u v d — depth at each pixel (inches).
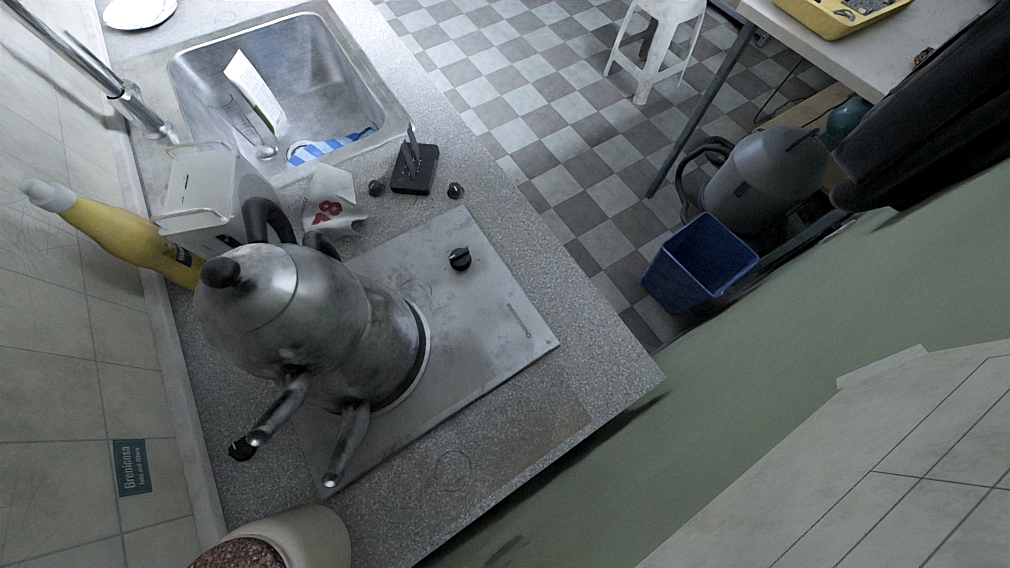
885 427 5.60
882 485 4.61
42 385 13.54
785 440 7.14
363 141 26.54
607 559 7.52
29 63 22.26
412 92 28.88
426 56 84.55
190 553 15.28
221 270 9.75
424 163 24.82
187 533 15.63
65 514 12.12
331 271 12.44
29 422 12.56
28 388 13.07
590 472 14.88
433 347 19.79
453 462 17.86
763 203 53.90
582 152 72.46
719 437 9.69
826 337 11.67
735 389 12.74
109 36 31.62
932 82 20.61
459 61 83.88
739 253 50.28
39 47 23.97
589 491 12.60
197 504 16.39
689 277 47.49
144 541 13.90
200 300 10.46
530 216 23.98
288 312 10.99
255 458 17.88
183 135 26.69
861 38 34.61
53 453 12.72
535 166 70.89
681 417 13.82
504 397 19.16
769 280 46.55
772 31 36.20
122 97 23.85
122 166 24.56
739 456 8.00
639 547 7.16
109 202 22.21
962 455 4.27
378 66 30.17
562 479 16.95
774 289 33.58
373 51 30.98
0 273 14.28
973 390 5.13
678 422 13.46
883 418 5.83
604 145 73.28
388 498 17.20
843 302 14.25
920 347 7.12
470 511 17.00
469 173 25.47
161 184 24.79
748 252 49.01
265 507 17.02
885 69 32.74
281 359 11.31
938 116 20.80
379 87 28.97
